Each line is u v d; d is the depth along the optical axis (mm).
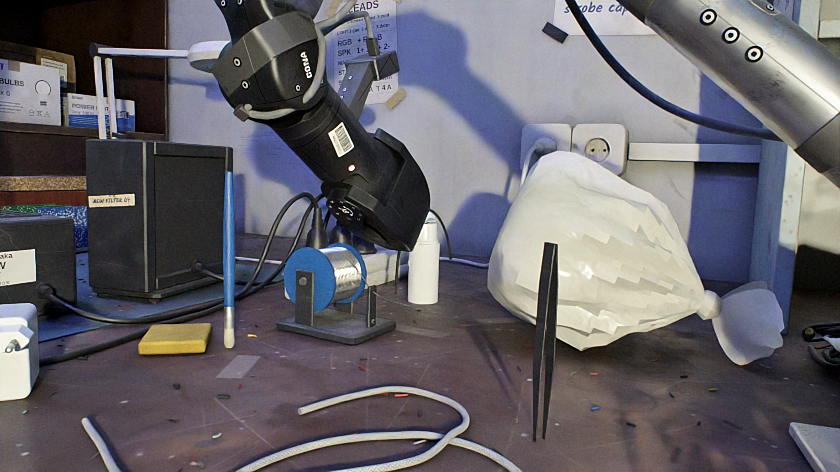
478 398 412
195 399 392
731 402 419
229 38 1335
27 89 1163
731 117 911
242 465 308
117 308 615
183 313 600
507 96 1064
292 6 473
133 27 1448
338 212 595
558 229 467
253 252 1058
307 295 549
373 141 569
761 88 294
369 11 1171
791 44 286
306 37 468
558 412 392
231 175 488
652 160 966
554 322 340
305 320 553
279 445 332
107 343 488
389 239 613
